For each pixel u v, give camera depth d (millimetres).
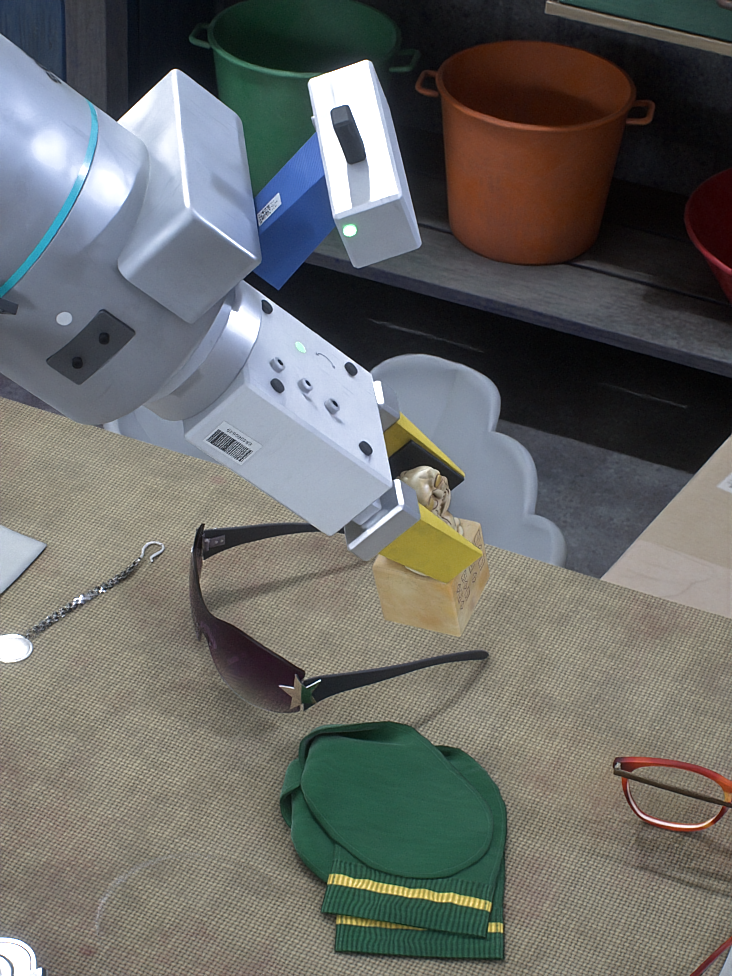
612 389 3011
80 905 1158
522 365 3047
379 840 1192
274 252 853
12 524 1408
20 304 809
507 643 1338
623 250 2897
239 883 1176
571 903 1174
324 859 1182
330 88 863
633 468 2872
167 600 1355
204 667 1309
